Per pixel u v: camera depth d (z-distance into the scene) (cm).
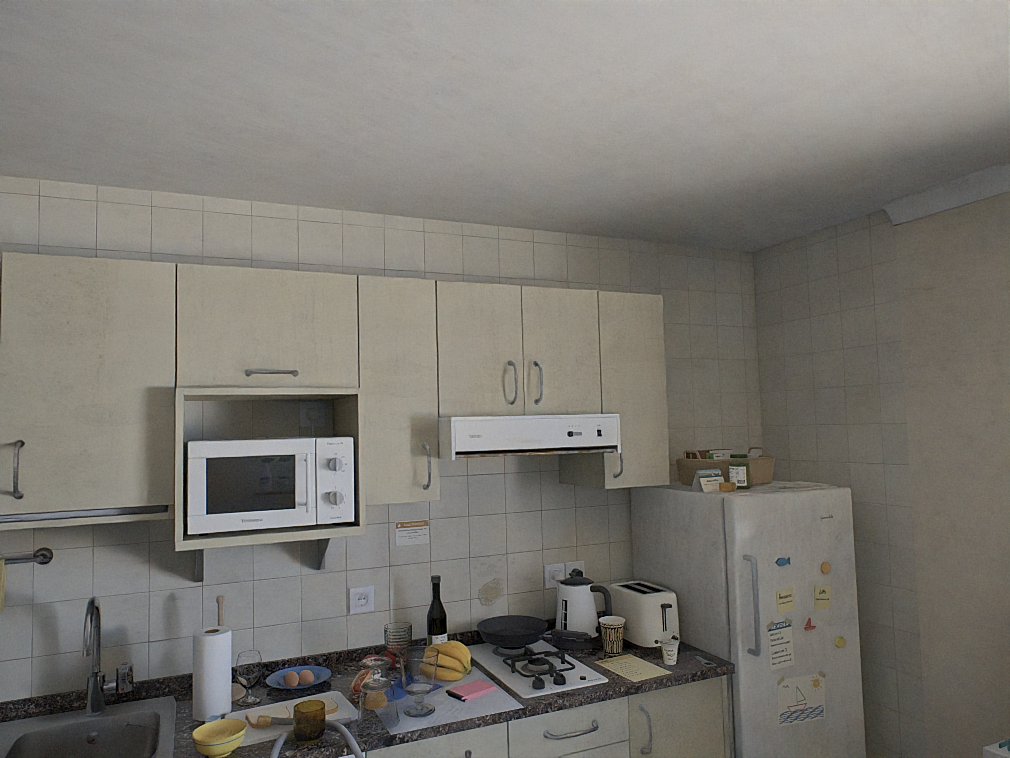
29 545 200.9
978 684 227.6
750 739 223.1
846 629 243.1
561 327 238.4
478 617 254.3
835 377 278.6
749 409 312.5
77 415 179.2
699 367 302.8
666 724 215.2
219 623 206.8
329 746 171.3
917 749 246.8
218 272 195.3
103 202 214.5
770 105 171.6
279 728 179.6
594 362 242.8
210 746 163.5
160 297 188.9
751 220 269.7
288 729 178.9
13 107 162.6
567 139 188.9
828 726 236.7
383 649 237.9
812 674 235.4
